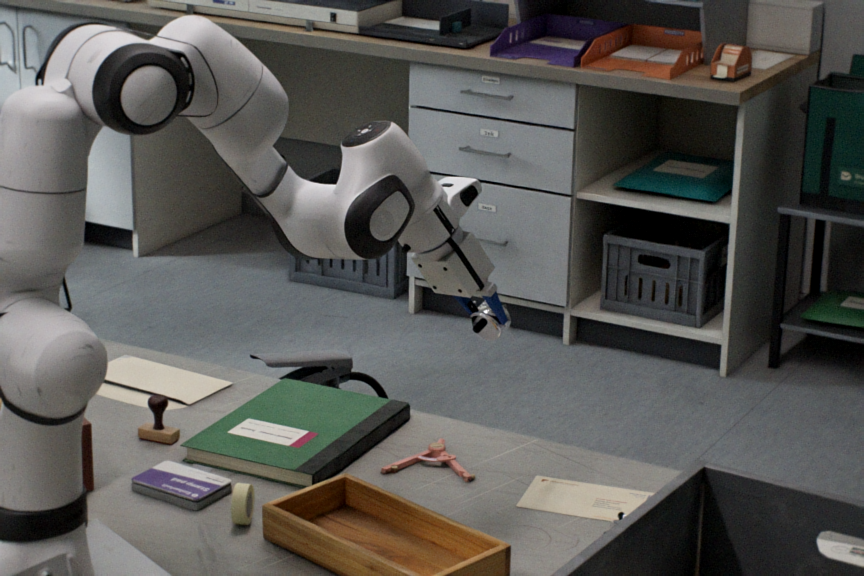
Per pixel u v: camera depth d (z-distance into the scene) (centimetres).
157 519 268.1
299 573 253.9
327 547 253.3
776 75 530.7
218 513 270.2
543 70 533.1
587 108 542.0
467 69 547.9
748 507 217.8
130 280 605.2
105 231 636.8
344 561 251.4
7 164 223.3
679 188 539.0
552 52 547.2
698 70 531.3
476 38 555.7
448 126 555.8
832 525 212.9
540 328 567.8
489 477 283.2
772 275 558.5
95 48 224.6
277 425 293.2
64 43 230.5
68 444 233.8
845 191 524.2
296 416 296.7
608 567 202.1
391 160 251.7
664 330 543.1
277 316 577.0
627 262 548.4
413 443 294.3
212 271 615.0
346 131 641.5
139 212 623.1
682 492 215.3
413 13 582.0
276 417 296.1
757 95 520.6
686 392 526.8
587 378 535.0
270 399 302.8
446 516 270.7
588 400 520.0
